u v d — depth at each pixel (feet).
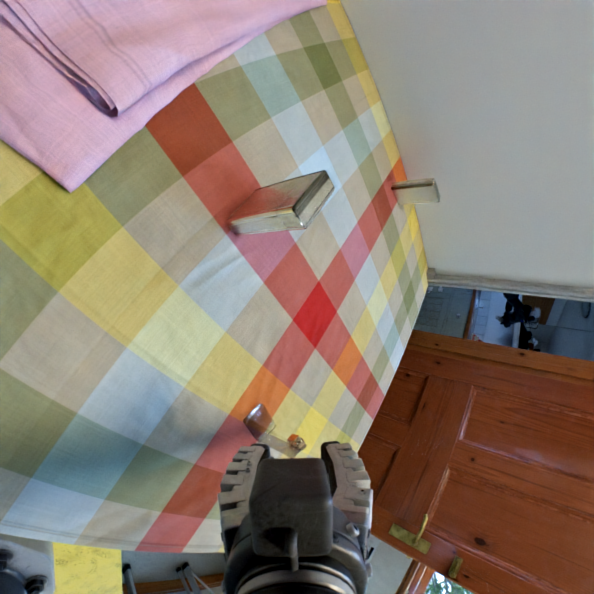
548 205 0.953
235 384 0.645
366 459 3.080
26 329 0.308
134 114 0.365
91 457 0.387
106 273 0.402
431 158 1.176
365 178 1.006
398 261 1.336
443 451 2.636
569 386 2.235
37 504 0.303
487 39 0.634
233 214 0.573
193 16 0.343
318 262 0.835
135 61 0.297
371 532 2.359
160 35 0.311
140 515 0.457
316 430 0.949
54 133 0.276
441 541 1.959
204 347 0.570
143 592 2.676
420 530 2.027
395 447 2.996
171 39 0.326
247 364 0.668
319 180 0.460
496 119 0.842
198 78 0.458
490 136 0.913
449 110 0.936
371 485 2.802
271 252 0.686
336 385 1.009
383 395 1.424
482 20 0.594
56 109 0.268
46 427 0.329
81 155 0.314
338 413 1.056
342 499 0.313
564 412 2.127
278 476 0.219
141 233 0.441
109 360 0.417
